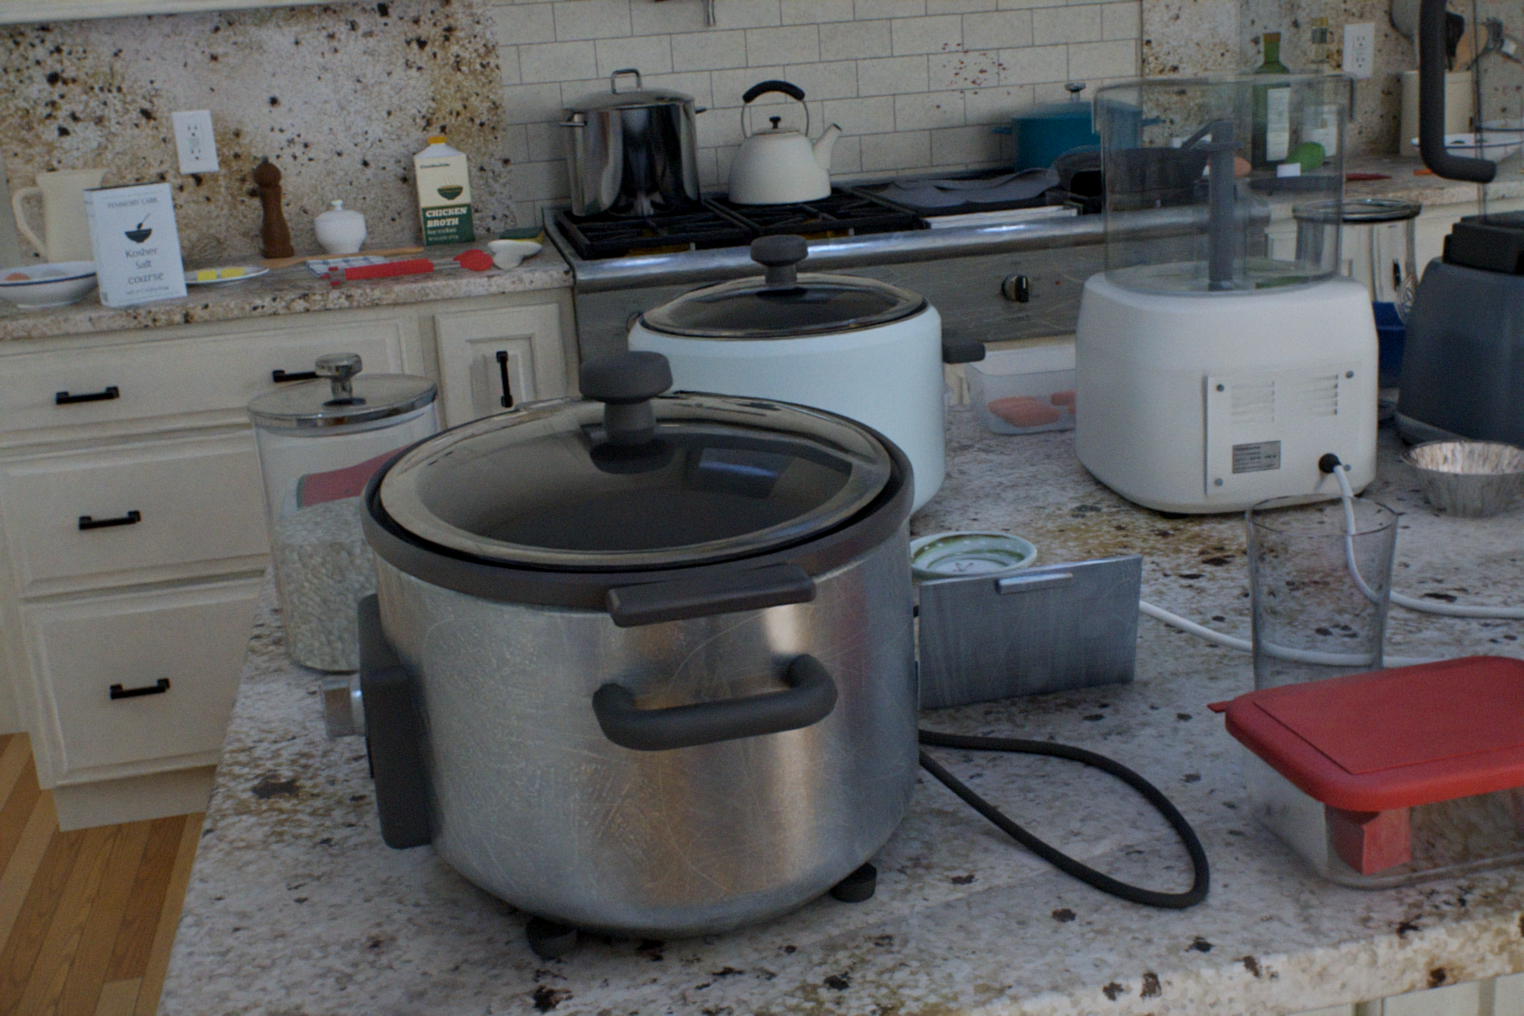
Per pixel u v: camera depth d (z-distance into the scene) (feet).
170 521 9.393
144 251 9.225
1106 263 9.926
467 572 2.310
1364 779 2.470
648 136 10.356
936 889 2.642
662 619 2.152
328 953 2.578
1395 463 4.720
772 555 2.268
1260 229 10.058
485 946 2.567
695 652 2.266
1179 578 3.934
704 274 9.417
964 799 2.842
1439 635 3.500
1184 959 2.409
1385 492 4.468
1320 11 12.009
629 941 2.554
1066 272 9.893
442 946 2.575
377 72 10.894
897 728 2.553
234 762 3.283
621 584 2.222
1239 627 3.615
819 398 4.083
